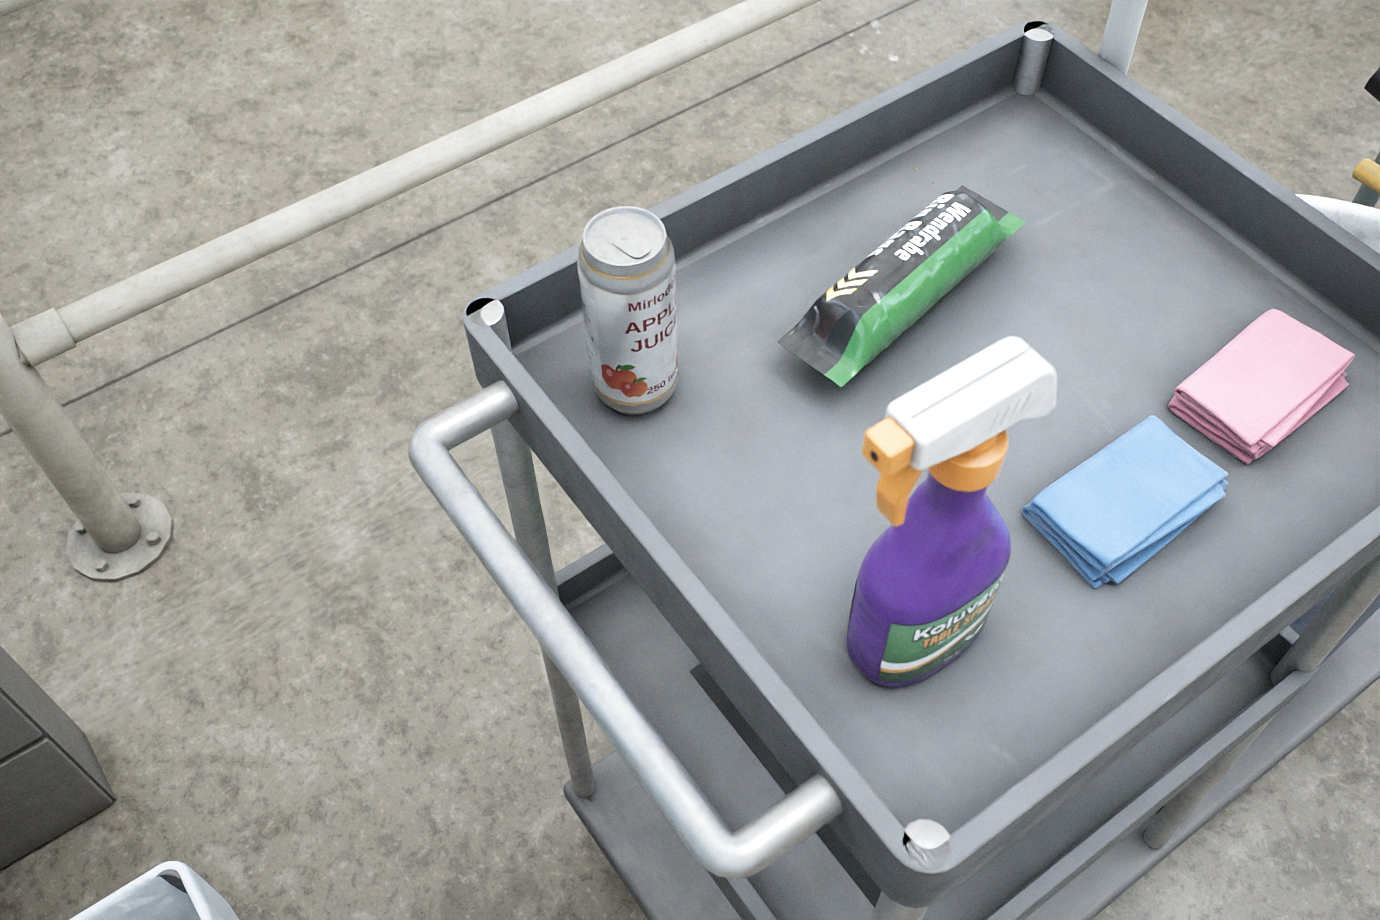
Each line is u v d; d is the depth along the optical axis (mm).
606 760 1426
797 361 818
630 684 1061
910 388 805
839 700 683
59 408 1540
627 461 773
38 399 1495
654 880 1349
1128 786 1008
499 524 706
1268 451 775
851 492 760
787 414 793
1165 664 695
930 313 840
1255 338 801
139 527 1757
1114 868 1354
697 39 1756
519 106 1667
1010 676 691
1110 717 626
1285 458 772
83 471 1607
